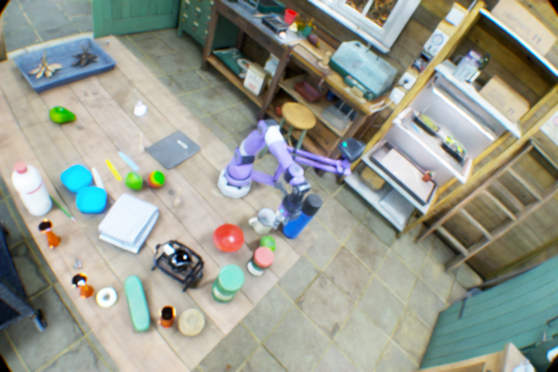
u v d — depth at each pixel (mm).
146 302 887
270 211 1198
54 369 1202
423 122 2223
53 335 1293
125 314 842
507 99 1700
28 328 1256
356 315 2002
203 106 2786
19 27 2549
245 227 1193
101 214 1003
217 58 3099
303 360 1688
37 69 1235
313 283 2040
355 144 1011
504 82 1819
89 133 1191
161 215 1090
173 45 3270
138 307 826
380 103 2253
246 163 1139
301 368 1654
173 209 1124
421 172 2608
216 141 1437
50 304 1373
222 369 1508
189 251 941
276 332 1739
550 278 1404
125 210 978
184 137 1360
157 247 943
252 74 2798
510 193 2128
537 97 1805
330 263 2197
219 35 3083
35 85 1231
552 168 1921
